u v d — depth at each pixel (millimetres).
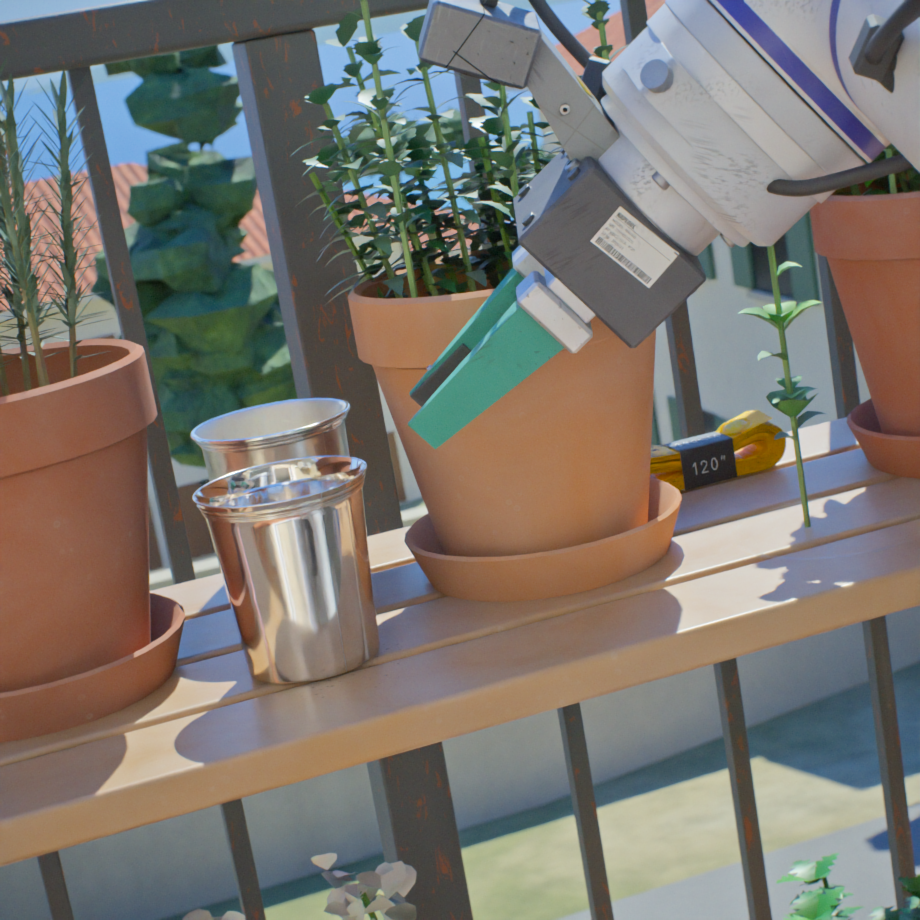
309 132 1028
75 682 763
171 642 804
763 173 687
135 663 781
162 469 1048
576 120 712
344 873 883
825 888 1041
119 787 702
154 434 1044
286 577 764
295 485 821
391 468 1076
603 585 839
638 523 862
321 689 769
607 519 843
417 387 783
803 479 866
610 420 827
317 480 819
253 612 774
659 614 790
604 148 718
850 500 904
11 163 753
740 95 675
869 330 919
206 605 912
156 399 1041
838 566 812
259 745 719
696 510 931
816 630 784
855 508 890
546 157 908
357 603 781
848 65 635
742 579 816
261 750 716
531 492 827
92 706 773
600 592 831
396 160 811
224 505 807
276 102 1020
